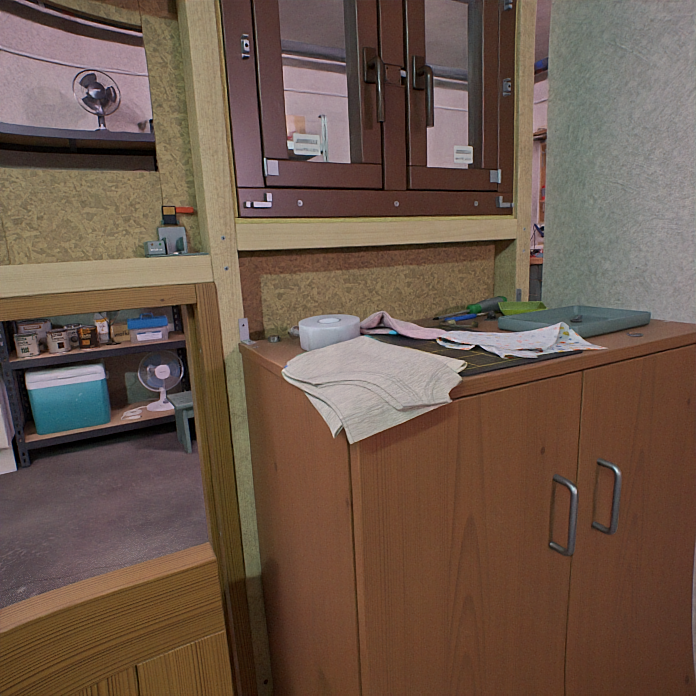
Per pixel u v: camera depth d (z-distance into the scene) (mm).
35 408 2469
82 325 2674
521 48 1024
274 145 813
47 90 2562
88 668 537
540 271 3128
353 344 604
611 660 785
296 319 956
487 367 574
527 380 578
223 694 623
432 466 532
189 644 590
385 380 488
